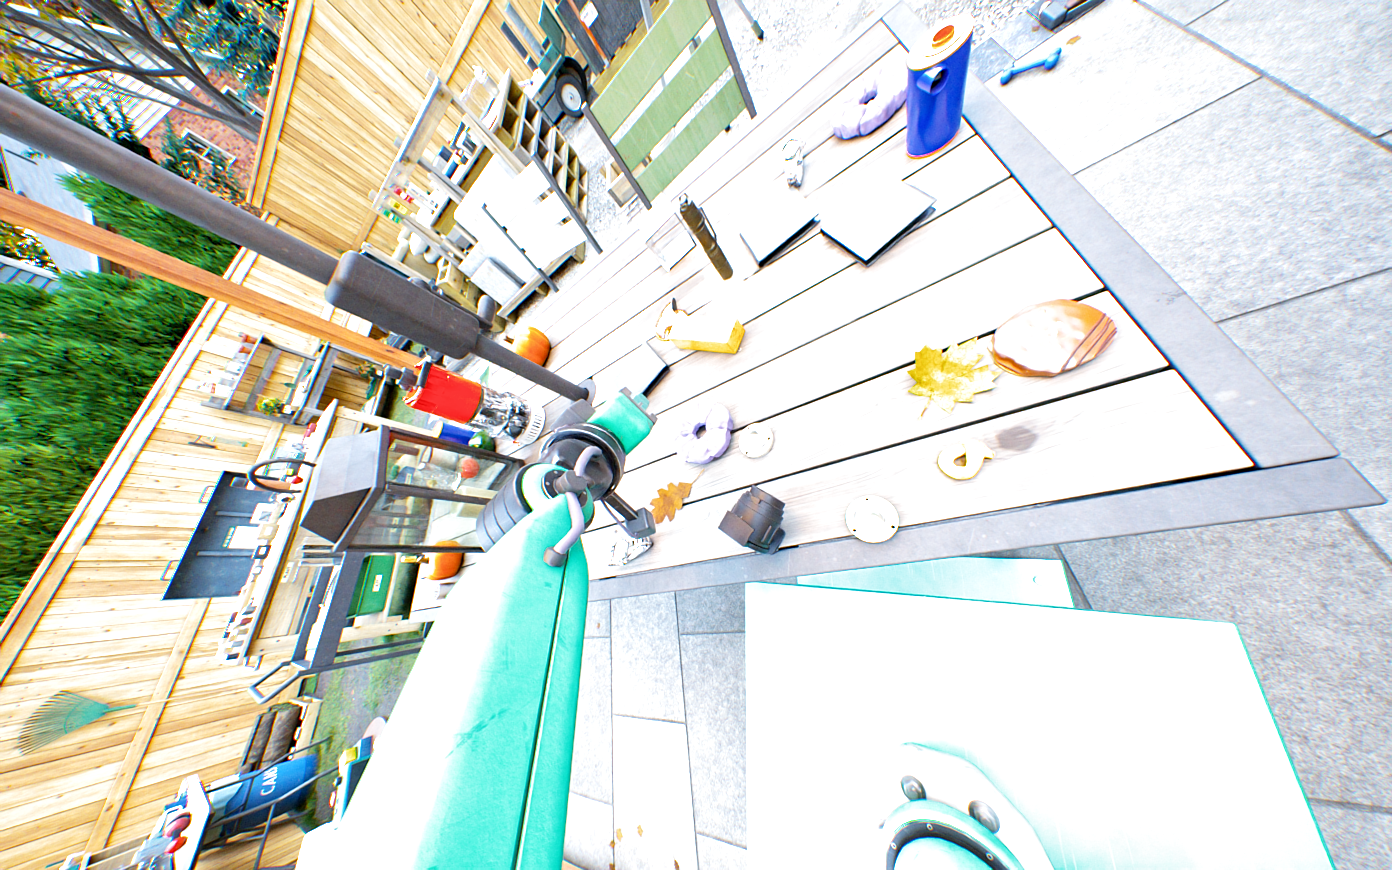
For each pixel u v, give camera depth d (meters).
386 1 3.265
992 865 0.286
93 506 3.081
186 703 3.189
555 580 0.140
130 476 3.286
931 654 0.418
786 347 0.459
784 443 0.422
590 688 1.423
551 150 2.587
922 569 0.877
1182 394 0.249
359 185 4.598
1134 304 0.276
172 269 1.450
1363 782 0.512
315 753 2.988
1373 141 0.663
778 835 0.458
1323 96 0.712
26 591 2.741
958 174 0.387
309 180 4.479
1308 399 0.626
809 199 0.506
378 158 4.358
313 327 1.795
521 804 0.089
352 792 1.281
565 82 3.296
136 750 2.927
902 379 0.363
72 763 2.711
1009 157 0.360
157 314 4.125
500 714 0.097
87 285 3.984
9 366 3.385
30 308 3.621
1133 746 0.318
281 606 1.969
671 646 1.255
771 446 0.428
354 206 4.820
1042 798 0.340
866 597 0.473
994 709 0.375
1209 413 0.239
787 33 1.860
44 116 0.259
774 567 0.388
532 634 0.119
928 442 0.333
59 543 2.903
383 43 3.499
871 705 0.438
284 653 3.755
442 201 2.527
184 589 2.845
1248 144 0.756
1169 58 0.877
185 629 3.287
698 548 0.453
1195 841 0.288
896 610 0.450
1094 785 0.325
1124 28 0.952
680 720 1.158
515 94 2.503
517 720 0.099
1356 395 0.600
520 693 0.104
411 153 2.089
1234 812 0.282
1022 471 0.288
